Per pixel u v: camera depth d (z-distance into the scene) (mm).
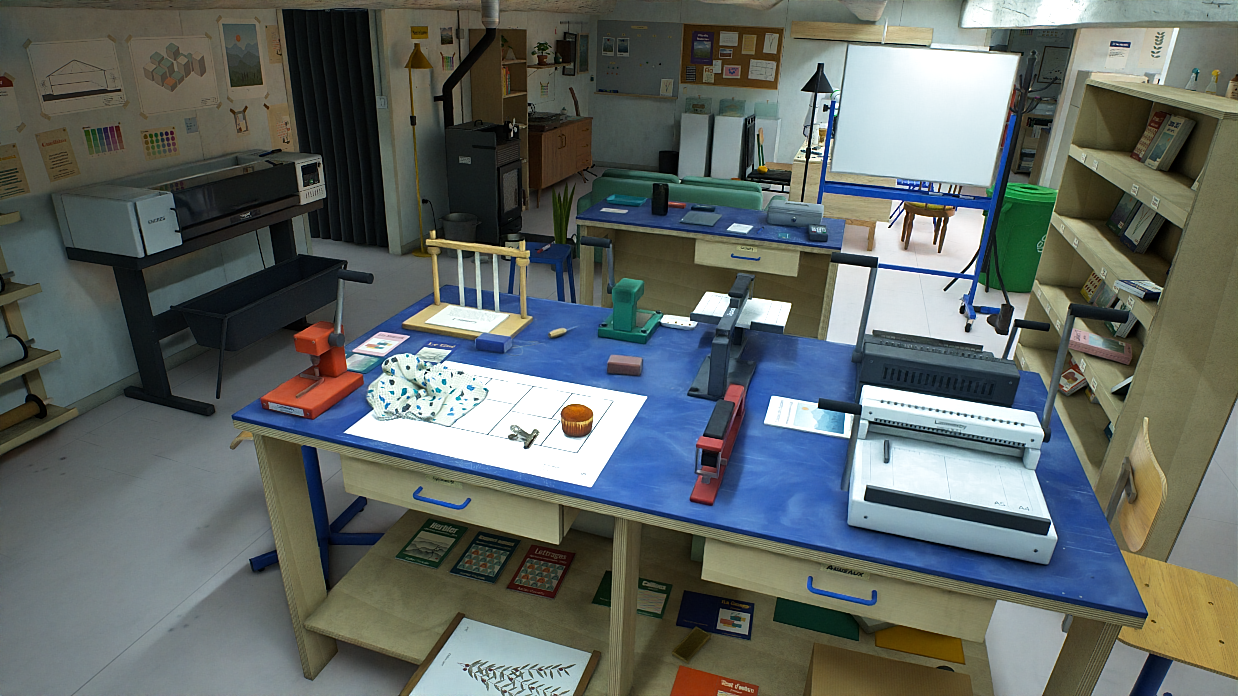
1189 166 2544
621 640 1656
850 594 1399
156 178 3497
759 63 8422
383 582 2182
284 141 4406
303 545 1976
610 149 9375
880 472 1456
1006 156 4443
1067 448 1698
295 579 1964
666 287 3983
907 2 7743
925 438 1567
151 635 2225
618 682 1713
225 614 2322
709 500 1452
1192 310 1988
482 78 6342
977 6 6383
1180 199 2147
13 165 2938
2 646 2147
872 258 1683
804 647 2009
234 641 2224
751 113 8682
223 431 3331
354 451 1626
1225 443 3535
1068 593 1250
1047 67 11879
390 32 5212
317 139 5672
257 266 4364
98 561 2512
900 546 1357
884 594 1375
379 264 5594
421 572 2228
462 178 5906
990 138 4438
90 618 2272
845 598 1360
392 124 5415
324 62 5399
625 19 8698
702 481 1469
